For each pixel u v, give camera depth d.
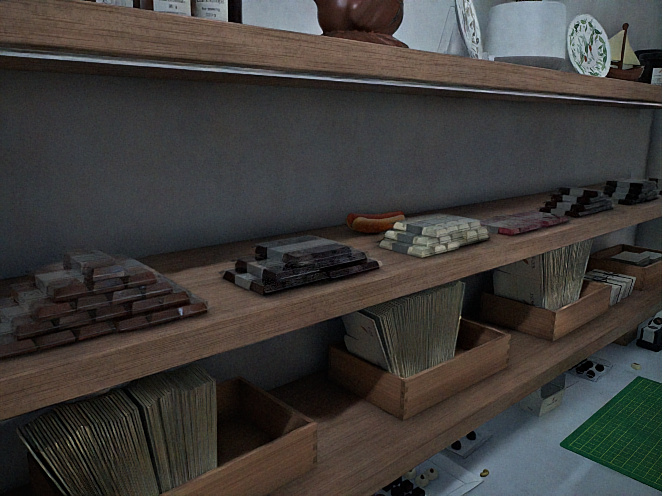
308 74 0.657
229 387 0.965
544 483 1.294
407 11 1.165
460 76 0.808
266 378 1.088
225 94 0.911
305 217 1.079
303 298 0.681
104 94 0.782
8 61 0.574
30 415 0.795
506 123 1.506
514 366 1.221
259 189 0.993
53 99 0.739
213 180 0.926
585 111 1.817
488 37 1.200
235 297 0.678
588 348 1.355
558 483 1.295
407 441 0.930
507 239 1.034
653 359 1.982
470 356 1.104
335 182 1.116
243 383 0.965
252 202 0.987
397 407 0.998
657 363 1.950
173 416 0.734
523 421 1.558
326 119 1.069
